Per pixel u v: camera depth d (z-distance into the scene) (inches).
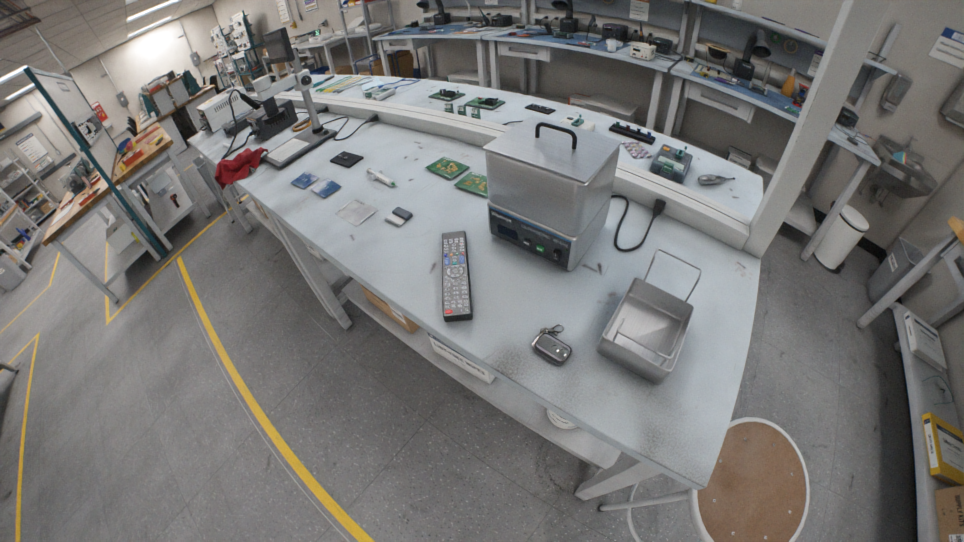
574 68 104.83
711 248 25.28
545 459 47.36
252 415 52.67
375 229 29.03
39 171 145.02
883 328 51.07
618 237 26.58
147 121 131.63
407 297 24.00
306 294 71.38
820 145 15.07
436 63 138.57
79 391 52.58
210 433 49.50
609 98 94.92
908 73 36.39
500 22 94.88
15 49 55.90
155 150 70.35
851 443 37.56
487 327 22.05
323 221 30.55
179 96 140.41
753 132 78.81
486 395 47.02
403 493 44.77
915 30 30.50
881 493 29.96
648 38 81.14
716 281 23.03
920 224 48.62
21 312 76.76
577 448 41.03
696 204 26.16
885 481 30.93
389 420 52.73
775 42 55.28
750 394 49.00
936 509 18.99
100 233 111.01
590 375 19.38
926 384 30.65
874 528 26.93
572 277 24.23
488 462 47.70
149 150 72.92
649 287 21.16
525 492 44.26
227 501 41.27
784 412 45.25
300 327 65.63
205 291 74.55
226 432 49.98
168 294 75.11
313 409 53.94
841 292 60.10
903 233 55.50
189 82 147.27
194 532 36.38
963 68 26.94
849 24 9.38
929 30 28.41
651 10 72.64
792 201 19.05
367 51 149.25
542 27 95.23
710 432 16.03
